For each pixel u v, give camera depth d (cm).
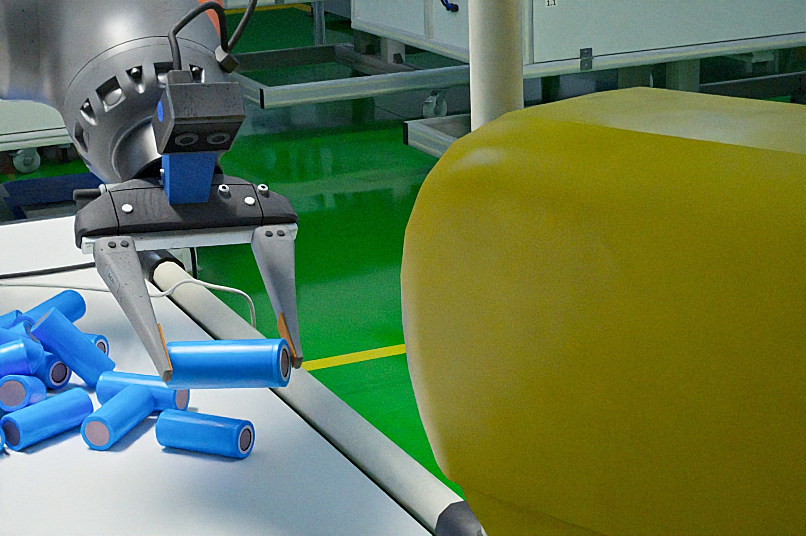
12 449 118.2
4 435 117.1
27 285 157.2
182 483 111.5
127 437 119.7
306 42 932.8
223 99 91.5
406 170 623.0
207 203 96.5
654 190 50.1
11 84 102.9
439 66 840.7
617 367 52.5
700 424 50.5
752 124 51.0
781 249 46.9
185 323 144.4
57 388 129.6
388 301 468.9
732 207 48.0
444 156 57.8
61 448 118.2
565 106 55.5
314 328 448.3
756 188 47.7
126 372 132.9
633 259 51.1
